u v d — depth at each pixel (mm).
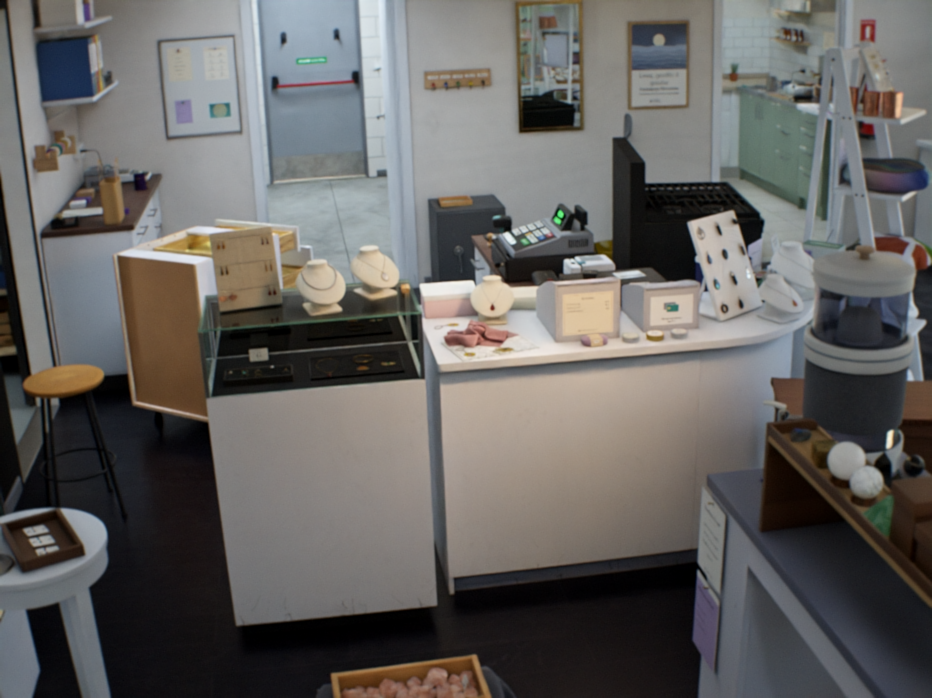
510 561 3992
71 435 5491
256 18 10801
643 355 3801
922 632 1918
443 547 4075
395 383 3551
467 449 3819
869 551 2196
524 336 3851
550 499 3932
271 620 3770
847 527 2293
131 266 5246
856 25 7511
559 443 3864
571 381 3793
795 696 2524
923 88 7738
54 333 5910
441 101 7281
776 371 3984
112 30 6809
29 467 5139
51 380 4492
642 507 4000
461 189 7499
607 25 7270
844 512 1904
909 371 5044
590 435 3872
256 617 3758
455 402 3755
